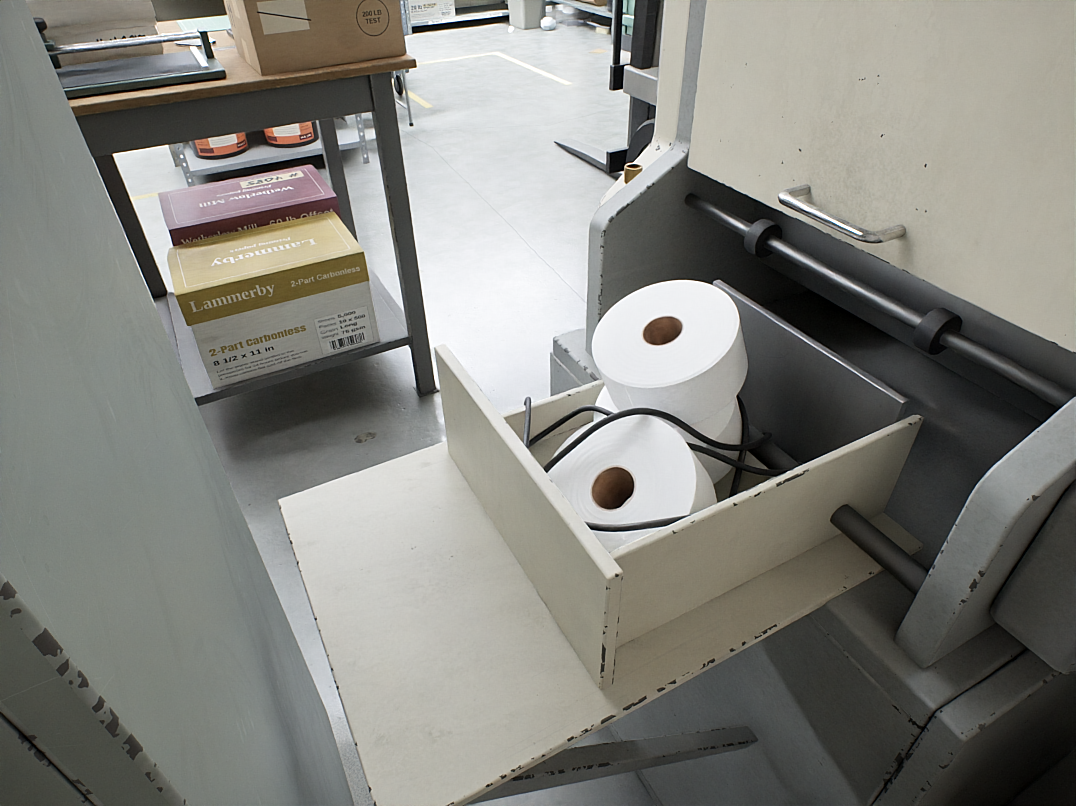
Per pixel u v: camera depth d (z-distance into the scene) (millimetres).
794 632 621
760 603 565
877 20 502
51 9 1399
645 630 541
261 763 409
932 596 491
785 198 585
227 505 732
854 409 599
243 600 590
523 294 2514
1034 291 463
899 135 514
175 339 2015
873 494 605
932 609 495
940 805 634
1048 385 483
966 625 506
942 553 472
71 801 210
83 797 213
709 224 811
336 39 1416
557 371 918
